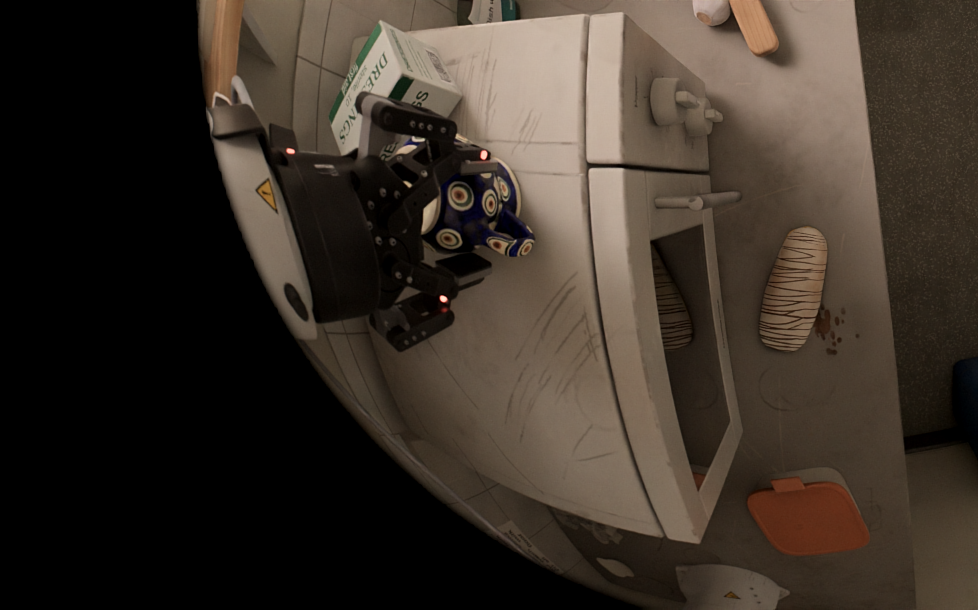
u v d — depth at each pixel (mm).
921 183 1384
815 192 534
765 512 316
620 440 207
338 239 81
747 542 319
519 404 206
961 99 1482
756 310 478
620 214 276
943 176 1392
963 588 264
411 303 142
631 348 241
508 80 304
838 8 618
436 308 152
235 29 78
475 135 287
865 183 539
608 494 179
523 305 242
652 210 325
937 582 312
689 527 174
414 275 134
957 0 1605
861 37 1552
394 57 231
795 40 601
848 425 420
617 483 187
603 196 280
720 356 407
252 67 158
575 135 293
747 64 589
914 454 951
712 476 261
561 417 208
